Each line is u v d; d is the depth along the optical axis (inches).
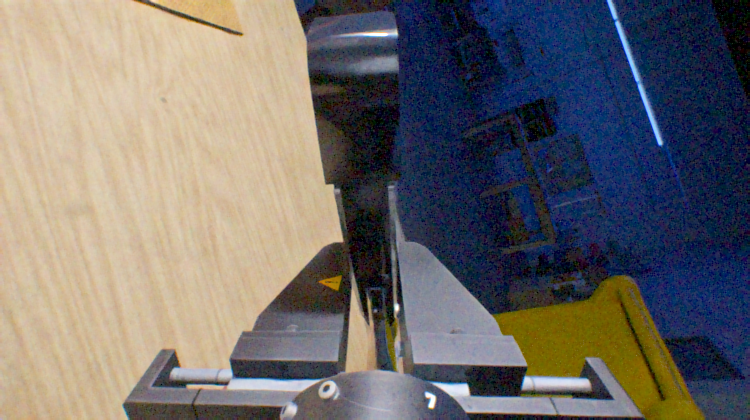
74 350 10.11
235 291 15.31
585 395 4.39
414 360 4.18
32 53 11.39
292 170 21.24
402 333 5.71
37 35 11.67
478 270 171.26
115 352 10.94
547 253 333.74
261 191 18.46
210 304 14.13
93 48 13.13
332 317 5.24
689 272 227.48
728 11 256.62
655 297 208.45
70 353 10.02
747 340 146.01
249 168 18.21
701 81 269.19
